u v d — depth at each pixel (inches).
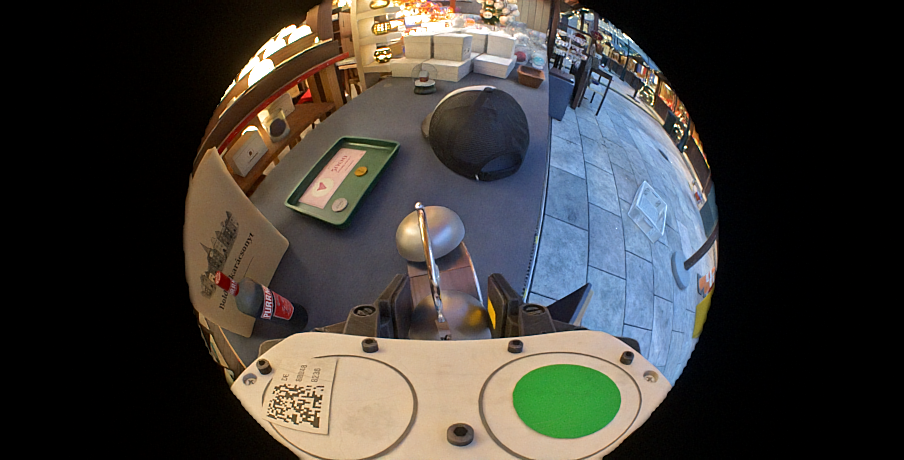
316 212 12.60
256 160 18.50
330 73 21.20
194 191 3.21
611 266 49.76
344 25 70.30
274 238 10.03
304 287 10.21
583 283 47.37
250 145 16.49
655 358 34.02
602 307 44.01
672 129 124.75
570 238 53.90
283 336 8.63
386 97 21.40
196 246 3.95
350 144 16.20
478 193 13.81
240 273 7.56
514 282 10.88
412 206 13.13
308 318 9.37
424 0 42.86
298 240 11.68
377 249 11.60
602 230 55.75
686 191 76.81
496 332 3.79
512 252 11.76
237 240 7.16
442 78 24.26
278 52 12.26
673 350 33.07
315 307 9.72
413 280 5.57
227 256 6.50
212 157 4.04
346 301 10.04
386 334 3.13
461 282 5.59
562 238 53.81
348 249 11.53
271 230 9.66
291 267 10.74
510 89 23.77
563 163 70.03
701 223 64.06
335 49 18.93
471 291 5.52
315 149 16.40
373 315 2.95
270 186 14.18
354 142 16.09
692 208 69.04
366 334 2.43
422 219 3.95
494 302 4.09
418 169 14.81
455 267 5.80
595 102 115.24
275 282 10.15
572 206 59.71
